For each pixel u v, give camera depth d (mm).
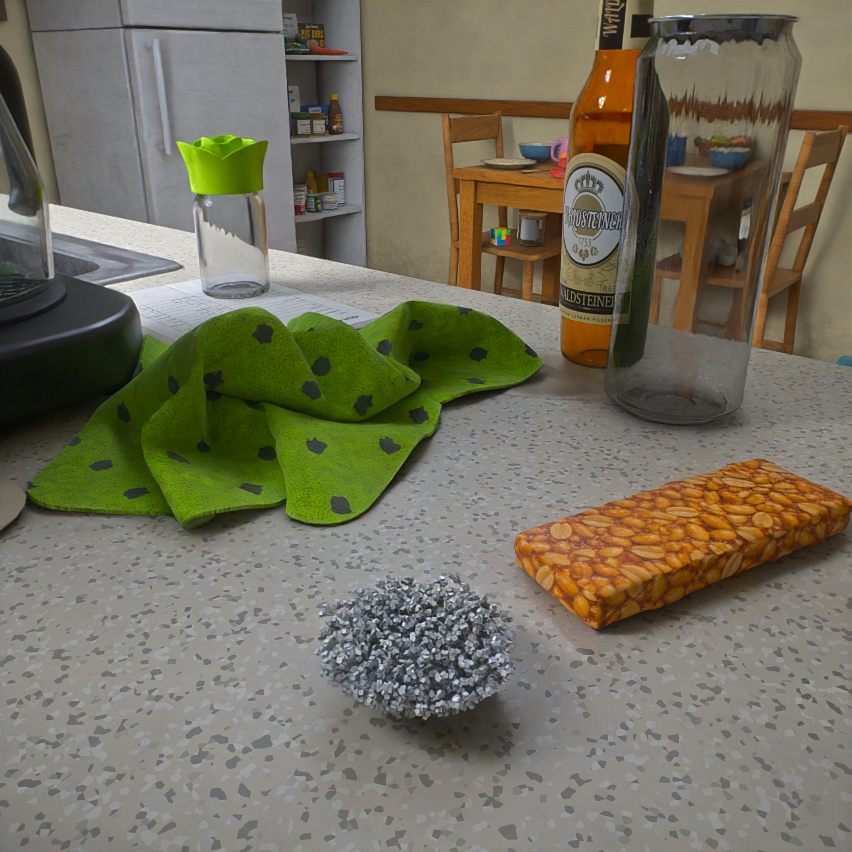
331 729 205
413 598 225
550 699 215
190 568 271
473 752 199
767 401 407
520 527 296
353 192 3973
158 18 2540
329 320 383
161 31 2560
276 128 2998
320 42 3743
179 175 2740
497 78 3310
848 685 220
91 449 350
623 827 179
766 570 271
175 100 2657
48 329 375
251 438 345
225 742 201
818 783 190
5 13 2782
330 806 184
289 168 3094
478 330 438
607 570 245
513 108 3288
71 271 724
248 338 340
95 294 433
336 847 174
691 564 251
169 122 2661
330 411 345
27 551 280
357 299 583
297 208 3719
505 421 384
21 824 180
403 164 3761
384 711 194
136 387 360
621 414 392
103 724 207
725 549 257
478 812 183
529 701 215
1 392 352
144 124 2600
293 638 238
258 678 222
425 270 3876
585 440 364
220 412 354
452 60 3420
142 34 2513
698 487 294
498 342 439
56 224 854
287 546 284
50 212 924
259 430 342
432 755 198
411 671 198
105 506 305
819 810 183
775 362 461
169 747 200
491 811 183
